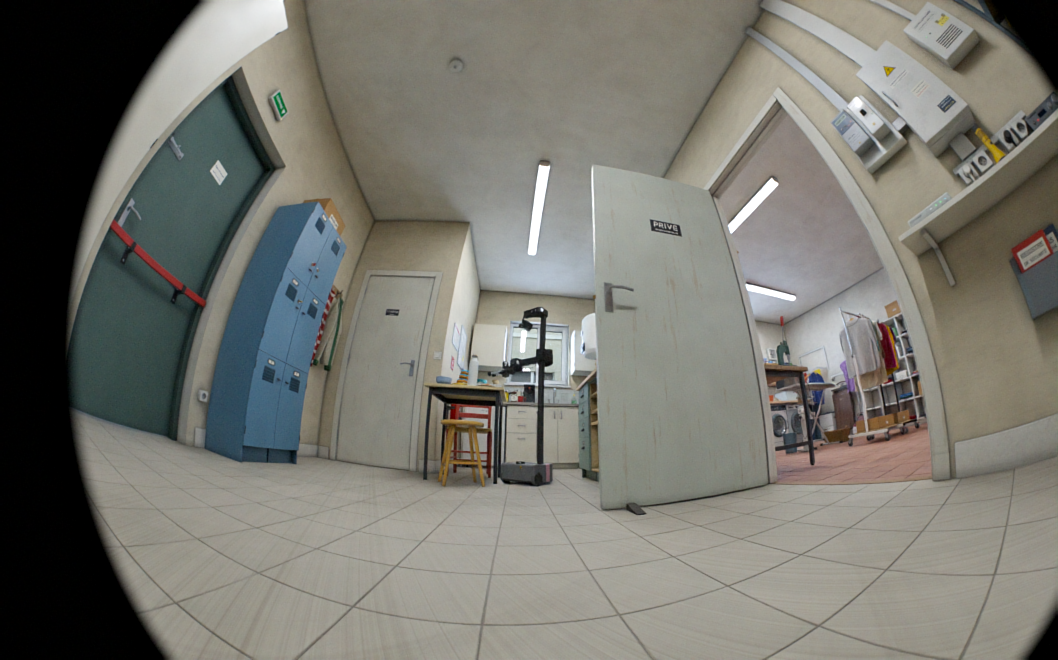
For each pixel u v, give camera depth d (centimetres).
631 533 80.9
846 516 58.2
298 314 143.4
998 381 36.5
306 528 46.3
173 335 59.8
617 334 142.8
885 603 18.8
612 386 134.0
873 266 393.5
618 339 142.1
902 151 61.4
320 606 21.1
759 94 134.0
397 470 225.0
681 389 141.1
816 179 252.7
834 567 34.7
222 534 22.2
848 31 57.5
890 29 36.4
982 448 38.6
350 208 238.7
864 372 260.6
